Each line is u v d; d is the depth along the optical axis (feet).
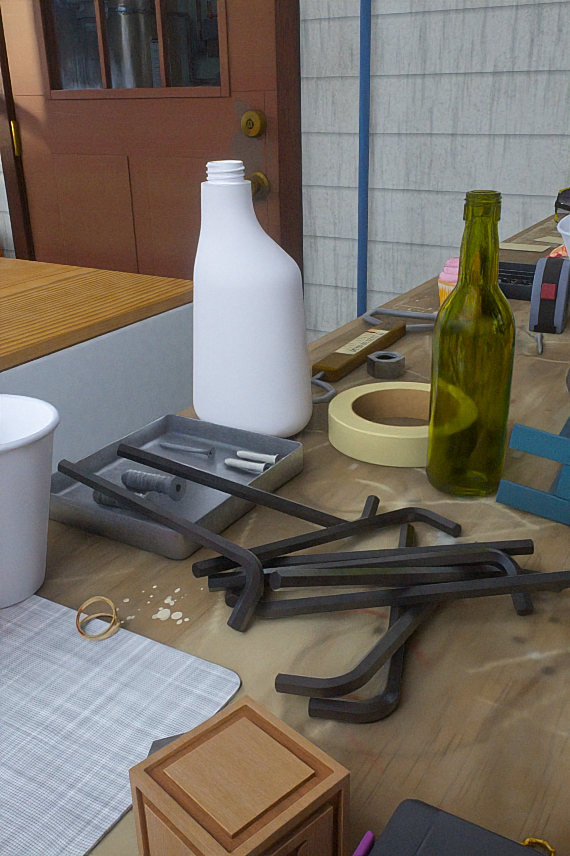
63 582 1.479
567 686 1.196
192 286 5.298
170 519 1.444
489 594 1.272
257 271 1.869
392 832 0.818
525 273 3.523
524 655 1.262
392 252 6.063
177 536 1.510
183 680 1.217
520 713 1.147
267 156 6.343
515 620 1.344
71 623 1.353
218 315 1.913
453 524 1.577
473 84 5.364
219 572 1.497
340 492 1.775
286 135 6.133
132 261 7.407
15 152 7.650
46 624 1.352
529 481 1.801
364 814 0.997
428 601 1.292
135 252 7.354
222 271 1.882
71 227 7.654
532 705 1.162
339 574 1.210
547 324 2.816
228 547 1.372
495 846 0.778
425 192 5.778
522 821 0.982
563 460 1.574
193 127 6.601
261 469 1.824
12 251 8.181
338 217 6.194
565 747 1.088
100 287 5.330
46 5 7.073
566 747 1.088
